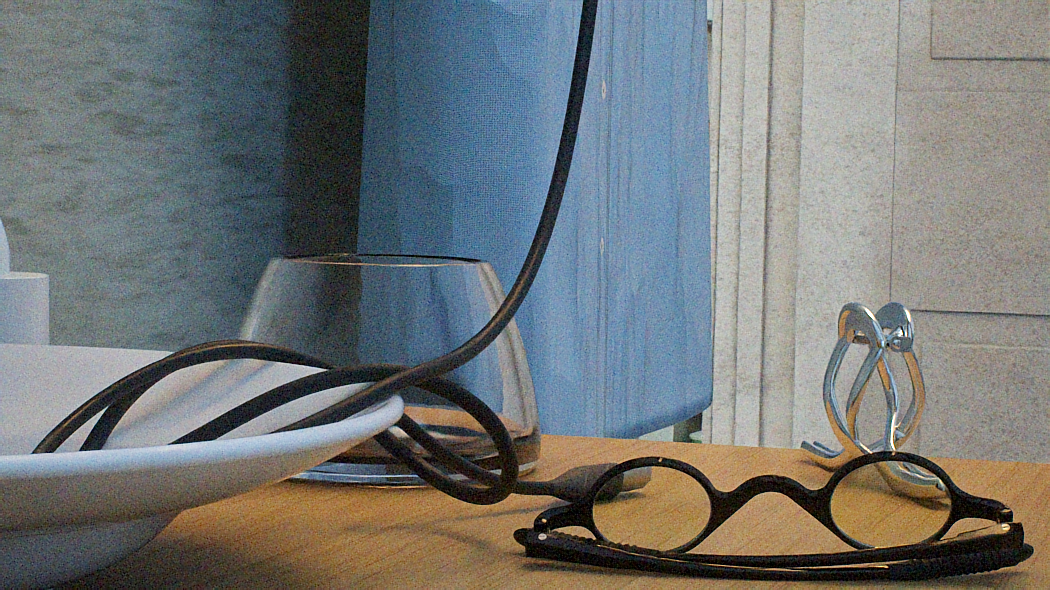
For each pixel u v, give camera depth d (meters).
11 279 0.855
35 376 0.687
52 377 0.685
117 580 0.592
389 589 0.587
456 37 1.125
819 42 2.658
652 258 1.446
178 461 0.475
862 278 2.655
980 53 2.601
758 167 2.722
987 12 2.596
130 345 1.115
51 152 1.036
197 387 0.664
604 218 1.361
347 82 1.364
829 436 2.675
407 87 1.150
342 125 1.359
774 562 0.612
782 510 0.731
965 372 2.623
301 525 0.683
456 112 1.129
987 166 2.603
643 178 1.431
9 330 0.855
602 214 1.356
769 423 2.744
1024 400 2.603
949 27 2.611
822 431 2.678
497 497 0.654
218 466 0.486
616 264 1.390
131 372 0.681
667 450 0.871
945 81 2.619
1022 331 2.604
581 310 1.302
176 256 1.158
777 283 2.733
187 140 1.165
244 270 1.236
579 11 1.280
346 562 0.624
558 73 1.256
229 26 1.207
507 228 1.131
